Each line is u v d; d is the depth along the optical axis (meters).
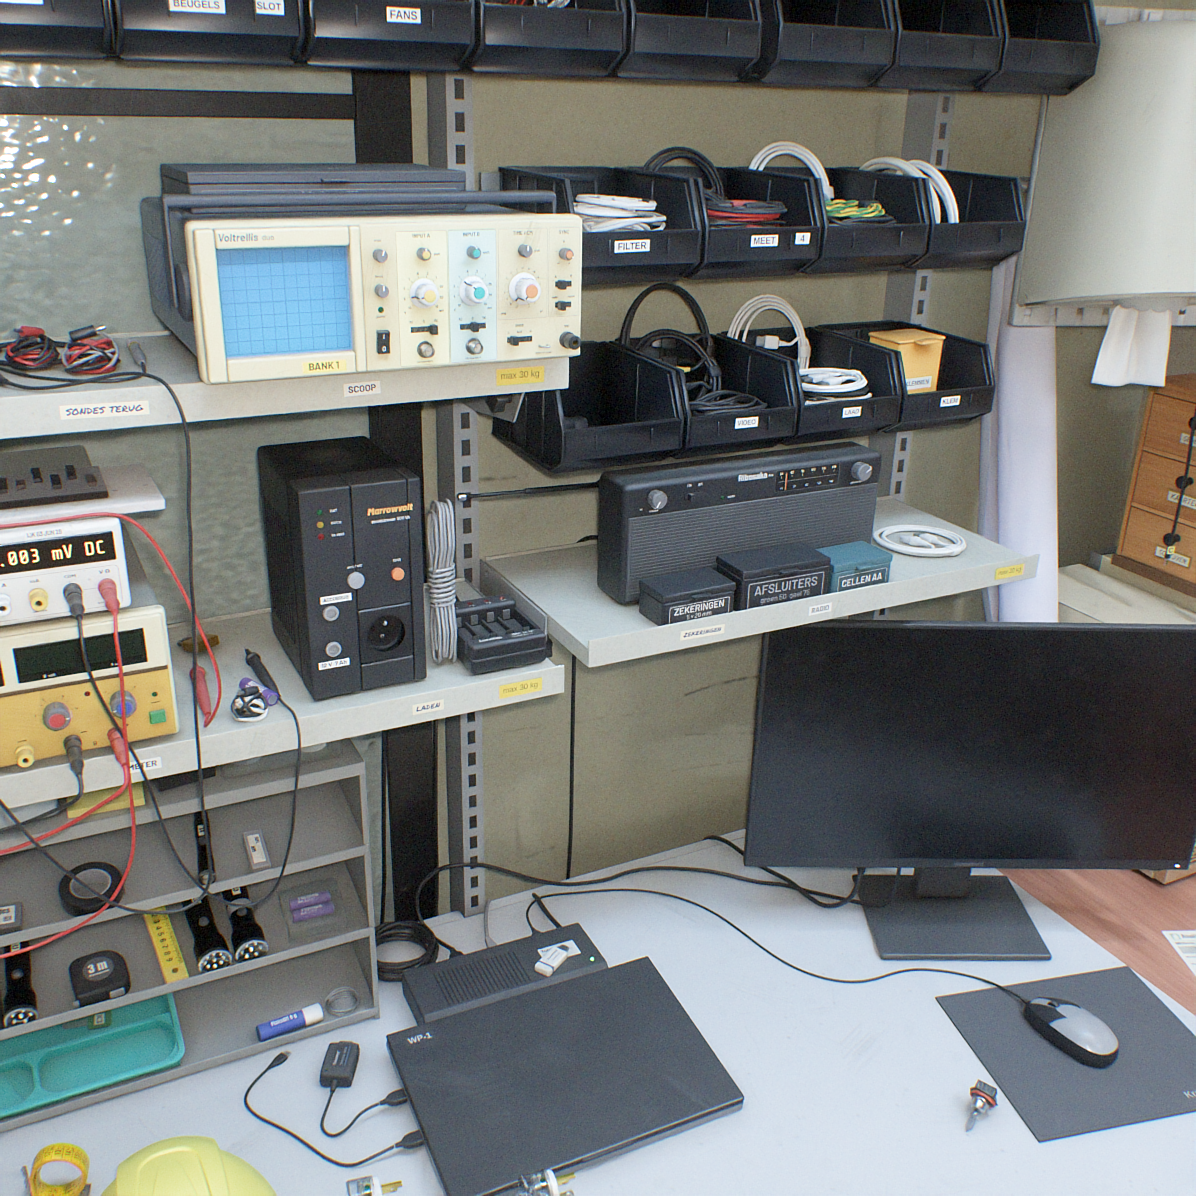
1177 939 1.679
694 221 1.225
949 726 1.515
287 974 1.501
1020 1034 1.470
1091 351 2.010
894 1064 1.424
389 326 0.981
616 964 1.580
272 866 1.343
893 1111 1.356
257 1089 1.365
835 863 1.594
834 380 1.415
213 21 0.955
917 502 1.949
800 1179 1.267
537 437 1.300
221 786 1.278
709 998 1.524
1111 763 1.540
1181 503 1.841
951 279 1.814
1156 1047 1.454
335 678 1.157
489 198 1.057
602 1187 1.252
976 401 1.488
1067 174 1.476
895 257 1.363
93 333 1.026
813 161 1.463
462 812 1.602
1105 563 2.012
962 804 1.560
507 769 1.760
